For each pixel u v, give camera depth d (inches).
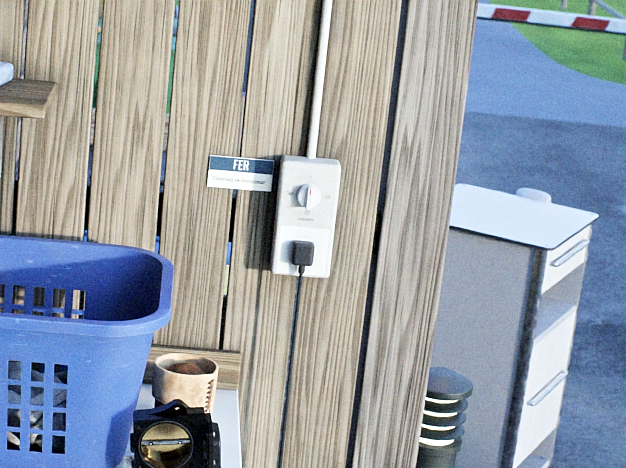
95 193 99.74
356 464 106.79
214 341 103.36
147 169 99.50
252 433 105.57
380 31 97.77
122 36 96.77
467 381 119.61
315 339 103.78
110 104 98.04
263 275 102.18
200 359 96.15
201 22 96.85
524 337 154.05
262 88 98.39
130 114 98.33
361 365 105.88
